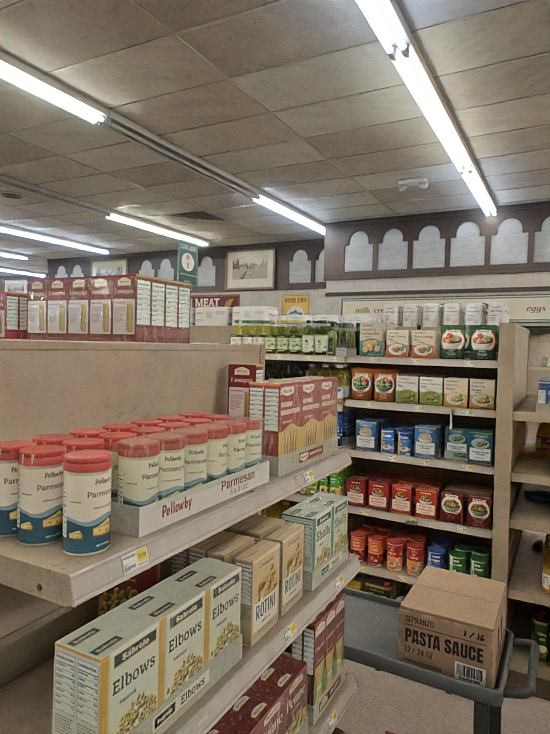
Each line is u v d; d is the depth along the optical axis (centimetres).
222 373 168.1
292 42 341.2
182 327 170.5
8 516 91.2
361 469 394.9
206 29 329.9
